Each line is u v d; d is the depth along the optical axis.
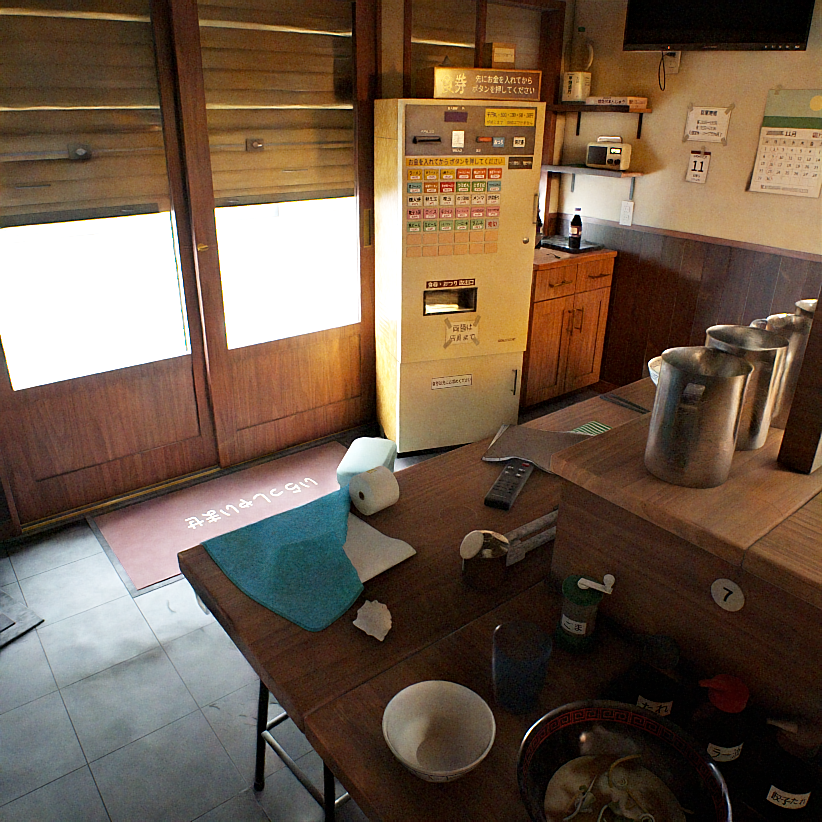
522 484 1.300
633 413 1.645
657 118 3.210
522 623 0.963
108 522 2.611
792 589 0.711
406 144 2.523
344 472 1.993
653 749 0.704
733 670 0.812
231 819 1.514
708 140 3.035
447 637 0.936
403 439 3.055
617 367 3.764
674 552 0.842
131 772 1.619
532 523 1.118
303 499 2.789
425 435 3.084
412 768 0.679
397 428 3.043
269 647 0.914
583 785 0.680
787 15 2.548
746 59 2.817
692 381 0.816
